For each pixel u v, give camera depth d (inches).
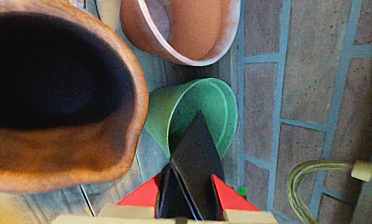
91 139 5.93
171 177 4.37
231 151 14.15
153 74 12.08
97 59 7.40
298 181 8.62
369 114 7.90
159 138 9.18
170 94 9.16
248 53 11.76
